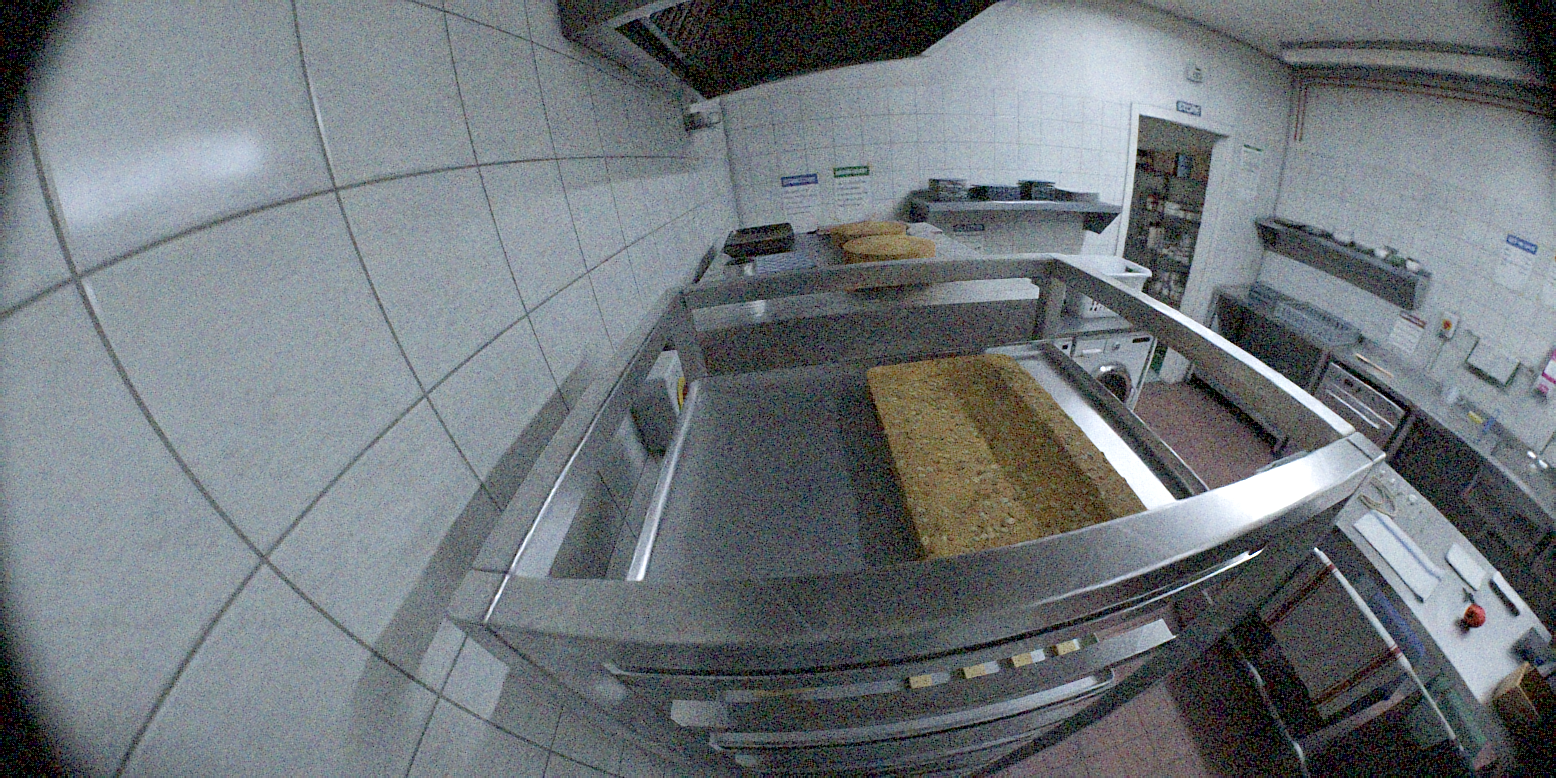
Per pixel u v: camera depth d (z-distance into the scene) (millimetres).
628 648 111
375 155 166
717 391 481
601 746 327
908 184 1940
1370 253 981
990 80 1610
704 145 1278
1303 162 1360
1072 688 329
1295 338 1772
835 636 105
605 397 244
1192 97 1463
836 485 326
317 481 134
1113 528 115
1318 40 700
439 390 235
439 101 212
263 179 96
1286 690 650
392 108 171
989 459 294
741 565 270
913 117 1747
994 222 2032
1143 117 1634
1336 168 1116
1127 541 109
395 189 188
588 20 369
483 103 263
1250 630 897
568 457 194
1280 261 1798
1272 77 1224
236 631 71
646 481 600
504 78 285
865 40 975
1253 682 746
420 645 175
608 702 175
